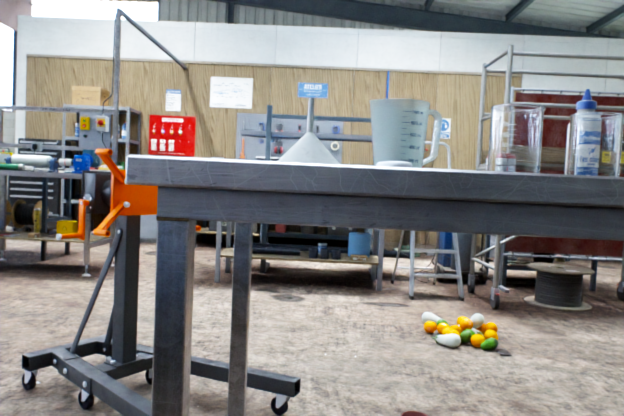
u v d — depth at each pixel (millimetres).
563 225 640
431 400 2230
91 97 7172
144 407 1686
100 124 4990
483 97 4569
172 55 6806
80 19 7540
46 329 2979
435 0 13303
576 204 611
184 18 13846
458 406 2180
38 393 2111
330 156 1142
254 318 3439
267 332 3131
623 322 3808
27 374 2123
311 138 1151
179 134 7547
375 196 646
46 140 7267
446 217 643
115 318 2090
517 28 13533
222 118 7530
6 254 5582
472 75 7413
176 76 7521
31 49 7577
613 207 639
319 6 13636
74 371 2000
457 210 643
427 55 7437
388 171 613
